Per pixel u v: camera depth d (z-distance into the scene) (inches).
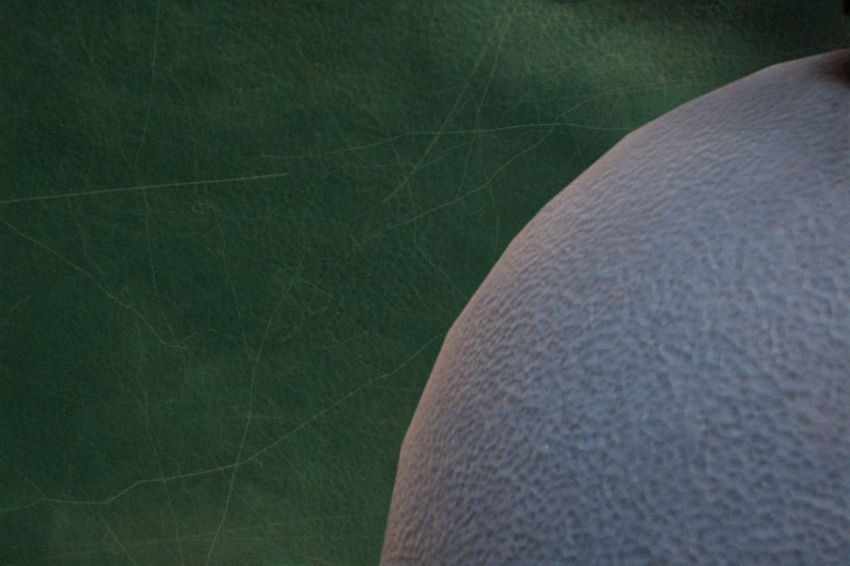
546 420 2.15
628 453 2.00
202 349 15.05
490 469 2.25
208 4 13.93
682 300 2.05
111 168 14.54
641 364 2.05
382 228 14.48
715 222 2.11
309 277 14.71
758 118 2.28
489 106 13.99
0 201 14.75
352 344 14.89
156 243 14.75
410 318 14.74
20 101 14.39
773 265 1.99
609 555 1.98
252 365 15.06
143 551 15.87
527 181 14.19
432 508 2.41
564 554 2.05
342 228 14.52
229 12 13.94
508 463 2.21
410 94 14.03
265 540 15.67
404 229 14.46
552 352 2.22
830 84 2.28
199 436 15.36
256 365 15.05
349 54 13.96
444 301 14.66
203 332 15.00
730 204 2.12
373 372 14.96
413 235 14.47
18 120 14.46
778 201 2.06
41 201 14.71
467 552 2.25
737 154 2.21
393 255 14.56
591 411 2.09
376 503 15.41
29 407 15.45
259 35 13.99
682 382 1.98
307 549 15.66
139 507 15.69
